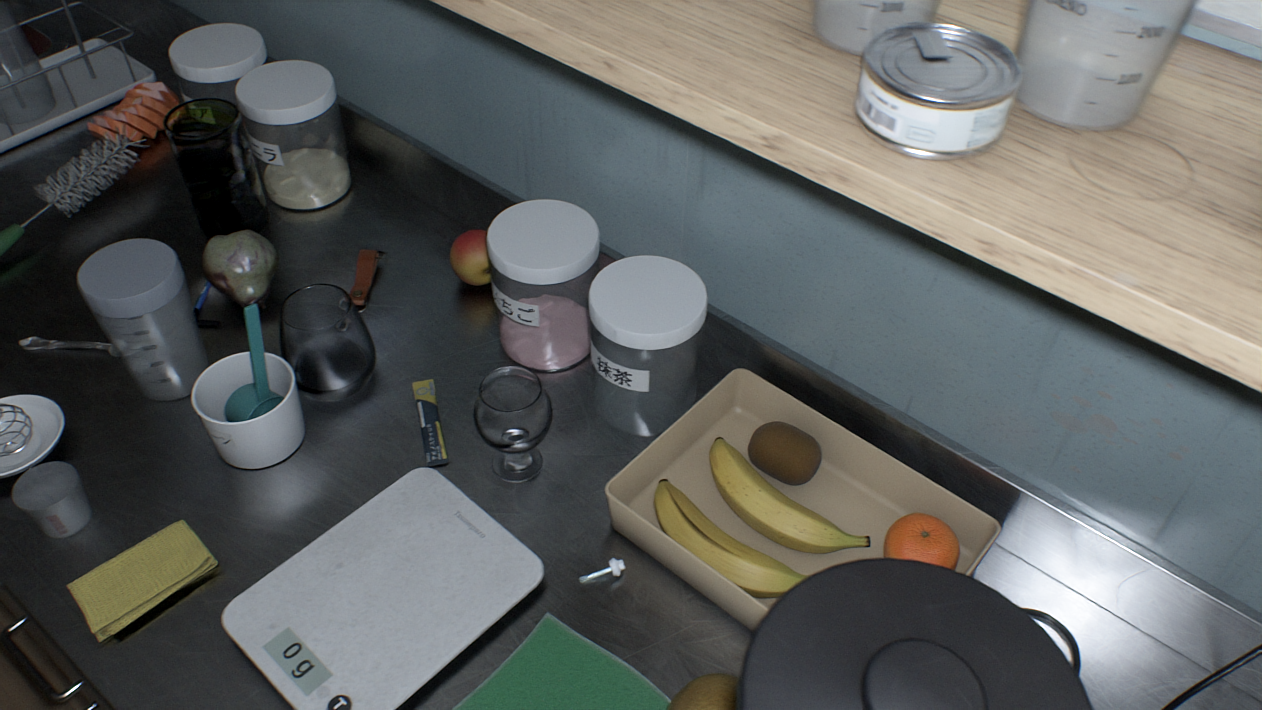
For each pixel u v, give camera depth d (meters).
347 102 1.249
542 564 0.874
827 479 0.961
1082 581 0.874
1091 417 0.788
